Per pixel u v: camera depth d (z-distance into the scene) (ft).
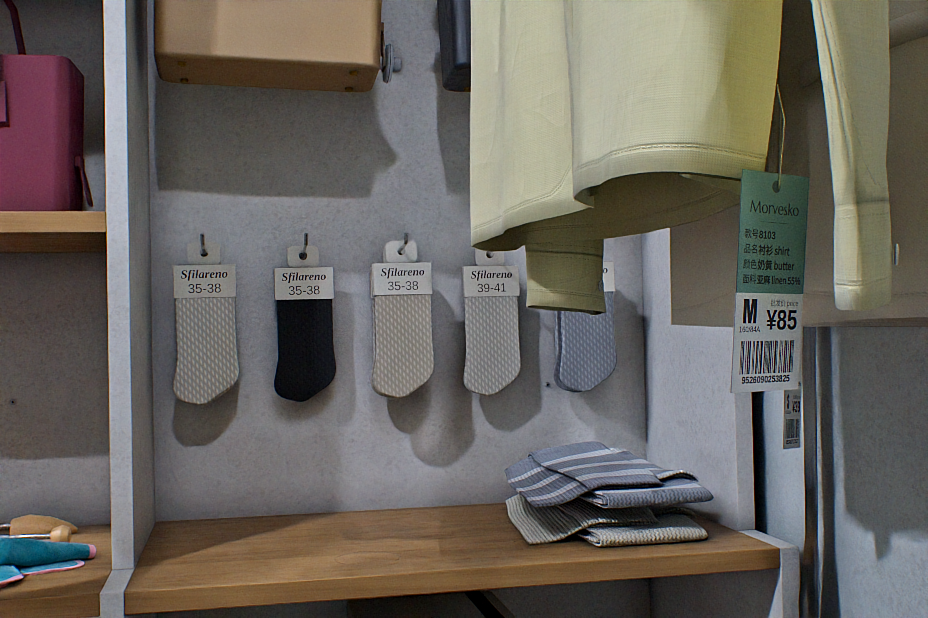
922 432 3.172
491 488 4.827
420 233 4.789
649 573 3.647
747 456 4.081
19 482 4.430
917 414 3.194
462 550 3.818
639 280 4.989
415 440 4.763
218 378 4.390
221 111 4.628
